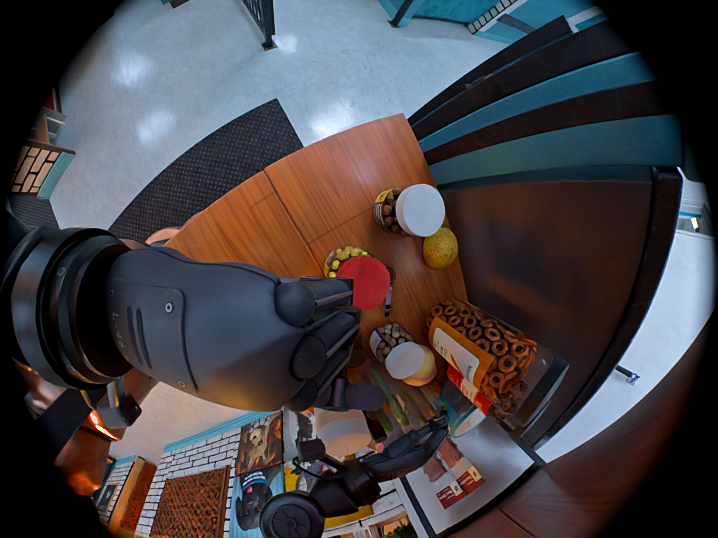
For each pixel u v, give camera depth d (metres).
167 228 0.472
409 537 0.340
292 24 0.635
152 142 0.632
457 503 0.393
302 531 0.082
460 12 0.669
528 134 0.117
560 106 0.074
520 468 0.384
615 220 0.102
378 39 0.816
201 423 1.206
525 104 0.133
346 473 0.146
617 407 0.271
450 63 0.996
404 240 0.301
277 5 0.534
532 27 0.641
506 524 0.110
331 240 0.267
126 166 0.600
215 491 0.664
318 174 0.237
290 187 0.231
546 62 0.085
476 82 0.197
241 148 0.848
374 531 0.412
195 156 0.767
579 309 0.190
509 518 0.125
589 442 0.120
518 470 0.382
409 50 0.893
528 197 0.210
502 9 0.513
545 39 0.074
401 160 0.264
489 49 1.016
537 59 0.091
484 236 0.344
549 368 0.141
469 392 0.315
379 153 0.252
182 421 1.137
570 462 0.129
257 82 0.741
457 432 0.362
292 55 0.733
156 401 1.010
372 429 0.317
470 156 0.265
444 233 0.288
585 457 0.096
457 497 0.349
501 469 0.425
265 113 0.824
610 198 0.099
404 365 0.262
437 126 0.309
